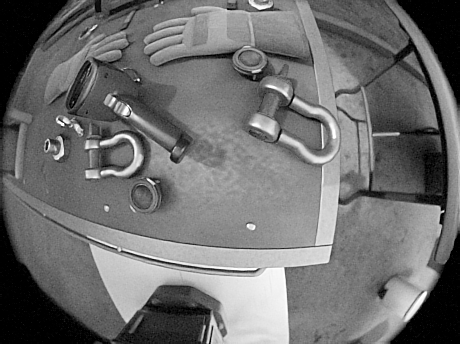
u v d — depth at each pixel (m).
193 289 0.343
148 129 0.168
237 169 0.210
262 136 0.182
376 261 0.777
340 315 0.760
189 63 0.219
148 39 0.206
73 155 0.218
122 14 0.235
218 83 0.216
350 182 0.813
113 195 0.213
